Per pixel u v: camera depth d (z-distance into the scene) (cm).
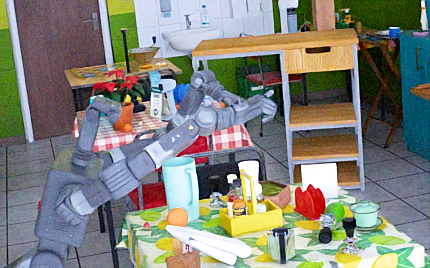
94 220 533.4
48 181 272.6
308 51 567.1
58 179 272.4
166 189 290.3
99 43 763.8
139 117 463.6
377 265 246.7
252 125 740.4
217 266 250.8
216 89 304.4
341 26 719.6
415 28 661.9
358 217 265.1
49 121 767.9
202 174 344.2
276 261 250.1
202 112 246.1
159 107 456.7
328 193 301.1
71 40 756.9
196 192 284.5
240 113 247.8
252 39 551.8
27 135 769.8
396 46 661.4
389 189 535.7
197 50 526.9
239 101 300.0
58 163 279.3
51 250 283.6
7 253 490.0
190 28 764.9
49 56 755.1
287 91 574.4
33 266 281.7
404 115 607.5
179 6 765.4
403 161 591.7
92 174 278.8
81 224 276.5
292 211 291.4
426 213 487.1
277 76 705.2
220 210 281.3
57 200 263.1
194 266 245.0
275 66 801.5
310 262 246.8
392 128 627.9
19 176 651.9
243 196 282.1
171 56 773.7
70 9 750.7
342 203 294.2
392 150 621.3
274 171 599.2
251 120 759.4
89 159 284.2
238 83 783.0
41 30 748.3
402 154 608.7
